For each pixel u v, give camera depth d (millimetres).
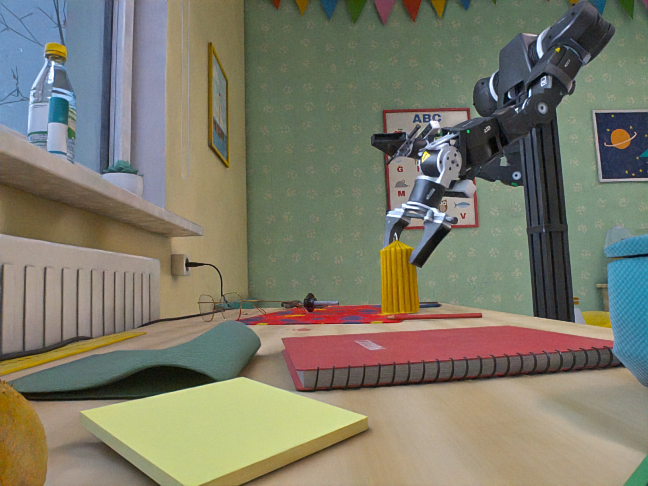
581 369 252
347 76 2713
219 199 1903
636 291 187
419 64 2722
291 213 2630
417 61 2724
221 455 130
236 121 2376
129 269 707
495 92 1116
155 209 872
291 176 2652
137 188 901
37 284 470
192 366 231
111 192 685
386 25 2746
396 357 258
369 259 2605
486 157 813
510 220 2630
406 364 241
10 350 419
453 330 384
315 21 2748
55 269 505
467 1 2720
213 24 1881
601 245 2616
